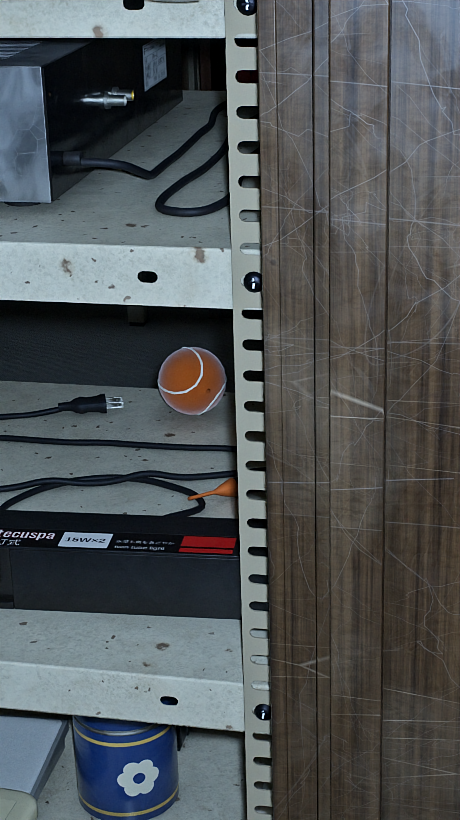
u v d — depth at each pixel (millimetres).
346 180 772
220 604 1088
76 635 1077
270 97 775
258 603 1083
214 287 907
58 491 1307
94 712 1046
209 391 1482
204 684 1018
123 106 1134
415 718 900
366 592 861
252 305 904
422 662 884
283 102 775
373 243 782
